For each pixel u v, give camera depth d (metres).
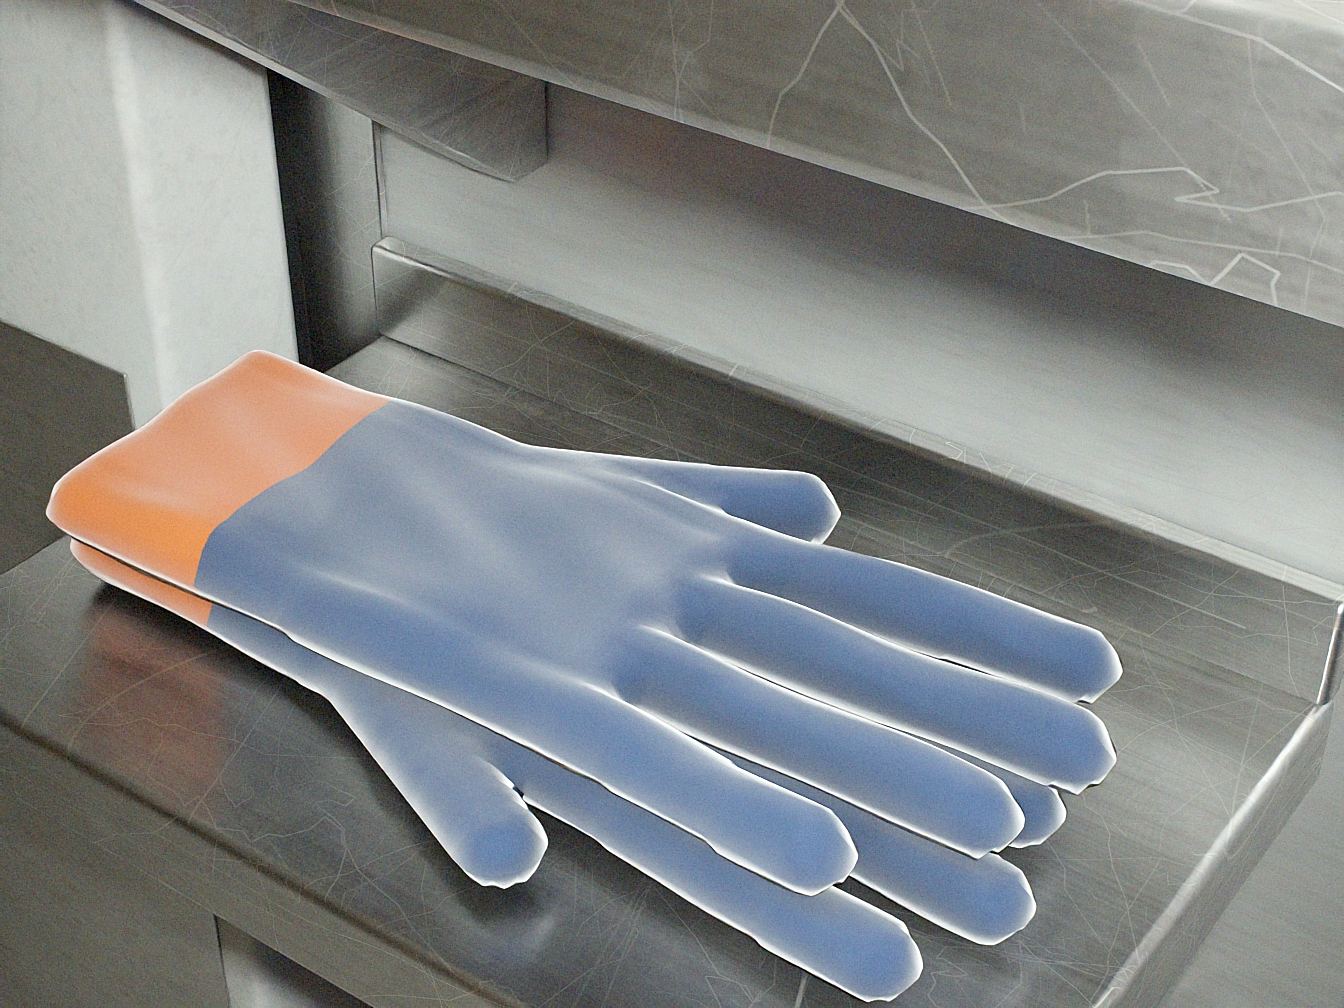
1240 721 0.598
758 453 0.680
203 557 0.594
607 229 0.690
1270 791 0.579
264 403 0.650
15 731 0.598
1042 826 0.543
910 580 0.578
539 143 0.682
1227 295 0.571
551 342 0.711
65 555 0.659
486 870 0.531
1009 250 0.605
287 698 0.605
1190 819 0.567
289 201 0.758
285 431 0.637
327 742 0.591
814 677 0.561
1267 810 0.582
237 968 0.897
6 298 0.763
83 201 0.710
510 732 0.550
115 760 0.585
